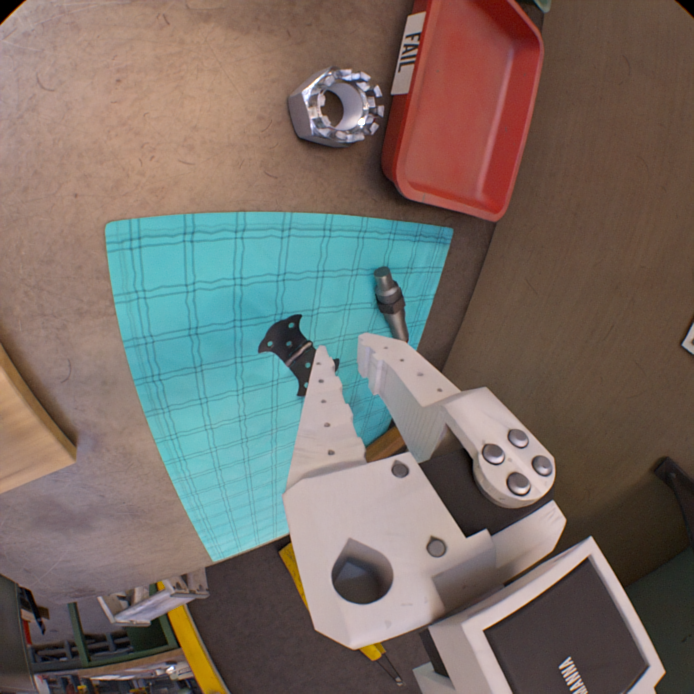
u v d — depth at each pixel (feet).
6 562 0.473
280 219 0.592
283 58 0.376
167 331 0.578
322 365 0.360
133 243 0.439
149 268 0.484
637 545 0.675
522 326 1.051
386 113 0.558
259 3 0.273
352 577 0.220
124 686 5.560
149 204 0.421
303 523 0.192
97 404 0.548
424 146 0.657
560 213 0.813
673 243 0.515
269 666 3.449
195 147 0.409
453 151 0.713
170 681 6.668
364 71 0.465
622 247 0.666
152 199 0.419
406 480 0.213
